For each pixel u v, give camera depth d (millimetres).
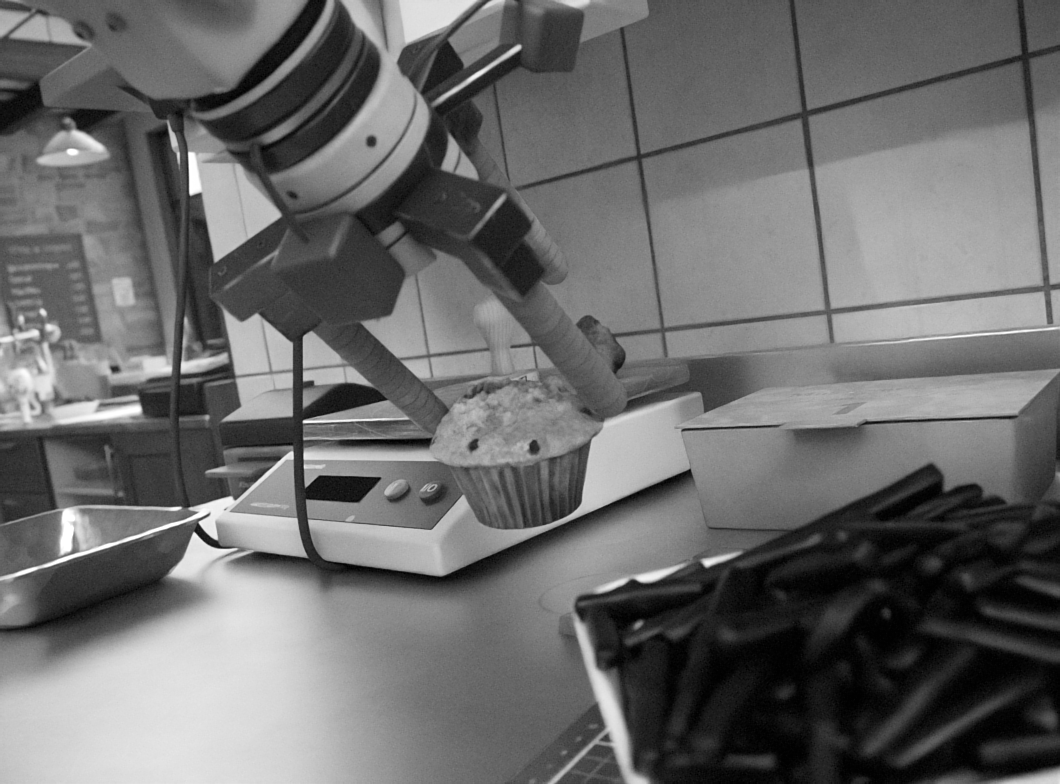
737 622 214
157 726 410
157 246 7539
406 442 714
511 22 354
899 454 504
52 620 612
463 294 981
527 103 882
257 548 678
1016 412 463
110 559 621
